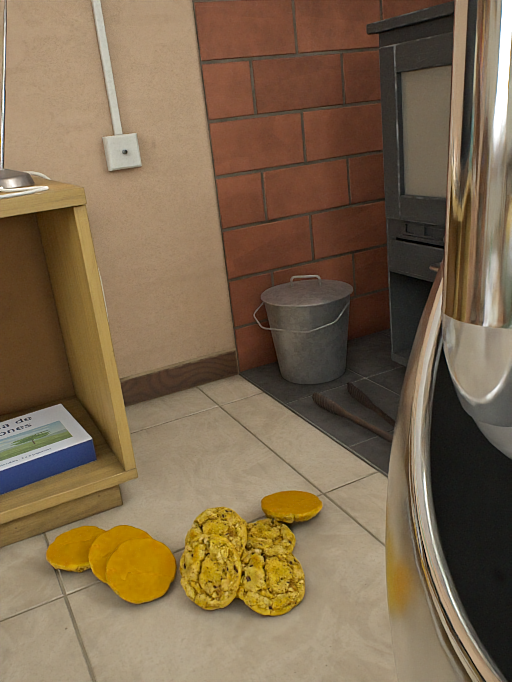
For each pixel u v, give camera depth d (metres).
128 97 1.399
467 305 0.182
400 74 1.280
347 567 0.950
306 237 1.678
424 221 1.304
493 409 0.192
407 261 1.419
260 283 1.652
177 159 1.481
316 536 1.025
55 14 1.295
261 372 1.673
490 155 0.166
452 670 0.164
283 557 0.915
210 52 1.446
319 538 1.020
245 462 1.264
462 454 0.332
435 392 0.324
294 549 1.001
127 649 0.847
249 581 0.886
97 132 1.388
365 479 1.163
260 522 1.047
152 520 1.114
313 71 1.569
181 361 1.615
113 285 1.489
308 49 1.549
